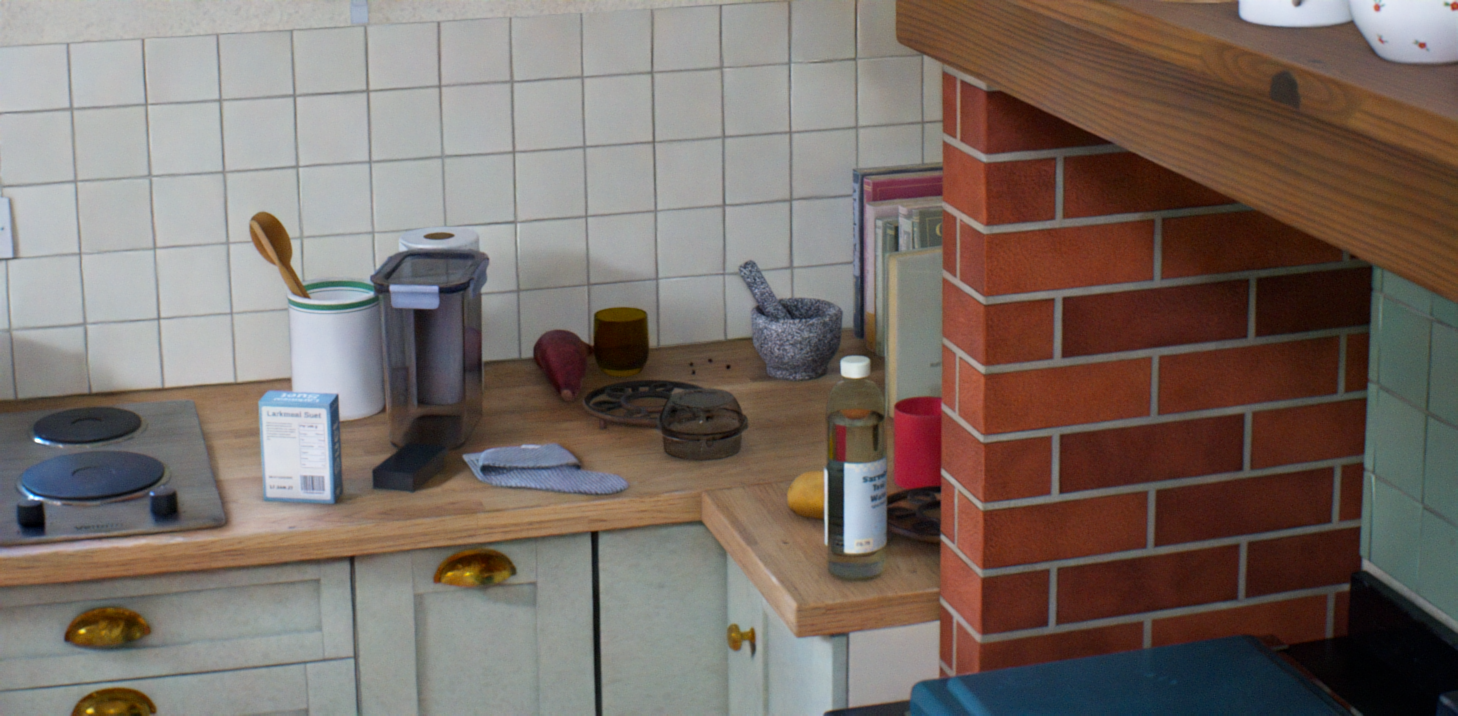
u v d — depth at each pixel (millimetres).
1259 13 1745
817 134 3740
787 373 3549
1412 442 2624
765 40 3701
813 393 3490
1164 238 2632
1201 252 2644
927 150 3784
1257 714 2380
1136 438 2658
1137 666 2507
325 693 3085
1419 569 2621
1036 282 2605
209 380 3584
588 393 3517
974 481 2646
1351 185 1764
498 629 3133
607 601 3155
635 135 3676
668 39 3667
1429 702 2541
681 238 3715
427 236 3507
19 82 3463
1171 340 2651
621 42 3651
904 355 3335
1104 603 2679
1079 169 2597
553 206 3663
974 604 2663
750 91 3706
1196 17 1788
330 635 3075
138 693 3028
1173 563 2691
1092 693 2447
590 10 3642
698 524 3168
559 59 3634
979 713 2422
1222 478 2690
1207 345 2662
